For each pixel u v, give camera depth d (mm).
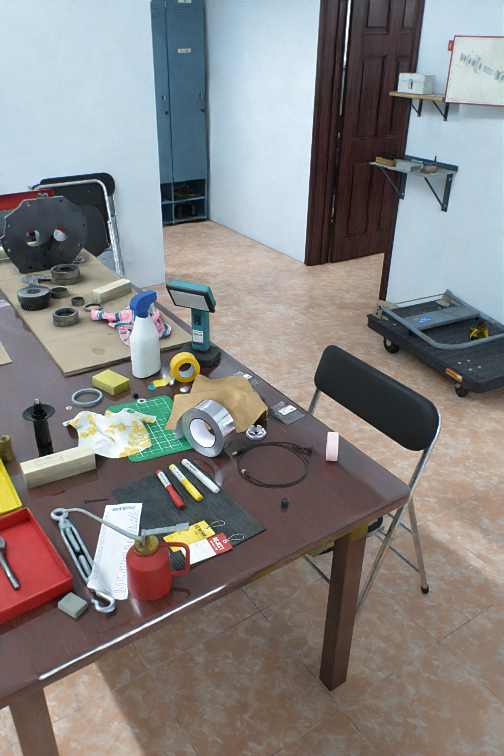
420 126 3736
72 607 1110
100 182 3918
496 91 3157
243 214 5592
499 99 3166
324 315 4142
